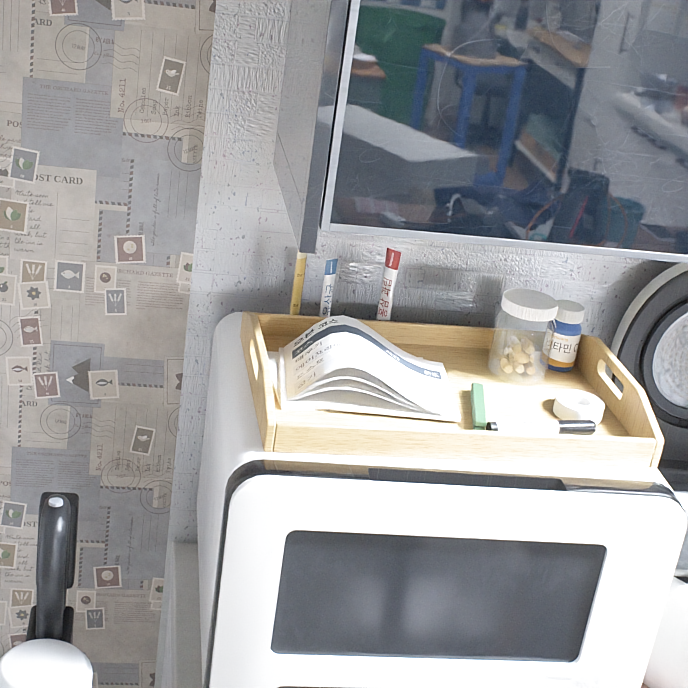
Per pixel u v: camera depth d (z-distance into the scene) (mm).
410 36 1222
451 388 1471
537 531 1300
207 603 1396
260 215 1634
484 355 1579
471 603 1548
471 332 1589
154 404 1731
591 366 1543
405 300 1716
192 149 1587
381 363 1402
